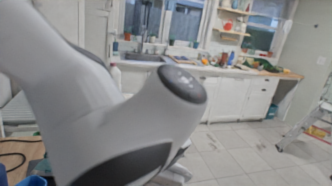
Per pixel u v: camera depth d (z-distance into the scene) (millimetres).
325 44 2905
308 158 2535
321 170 2341
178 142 227
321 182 2139
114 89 216
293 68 3383
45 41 163
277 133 3042
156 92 188
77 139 161
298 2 3340
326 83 3069
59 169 159
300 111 3233
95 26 1927
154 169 182
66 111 175
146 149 177
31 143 746
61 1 1221
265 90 2995
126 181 162
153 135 183
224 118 2972
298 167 2323
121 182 159
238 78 2774
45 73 188
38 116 188
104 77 220
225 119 3099
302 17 3262
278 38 3585
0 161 646
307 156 2575
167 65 220
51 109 180
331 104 2435
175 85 194
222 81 2691
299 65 3280
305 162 2441
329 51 2849
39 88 191
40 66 178
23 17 137
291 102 3394
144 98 186
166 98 185
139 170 170
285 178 2105
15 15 131
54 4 1173
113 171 155
